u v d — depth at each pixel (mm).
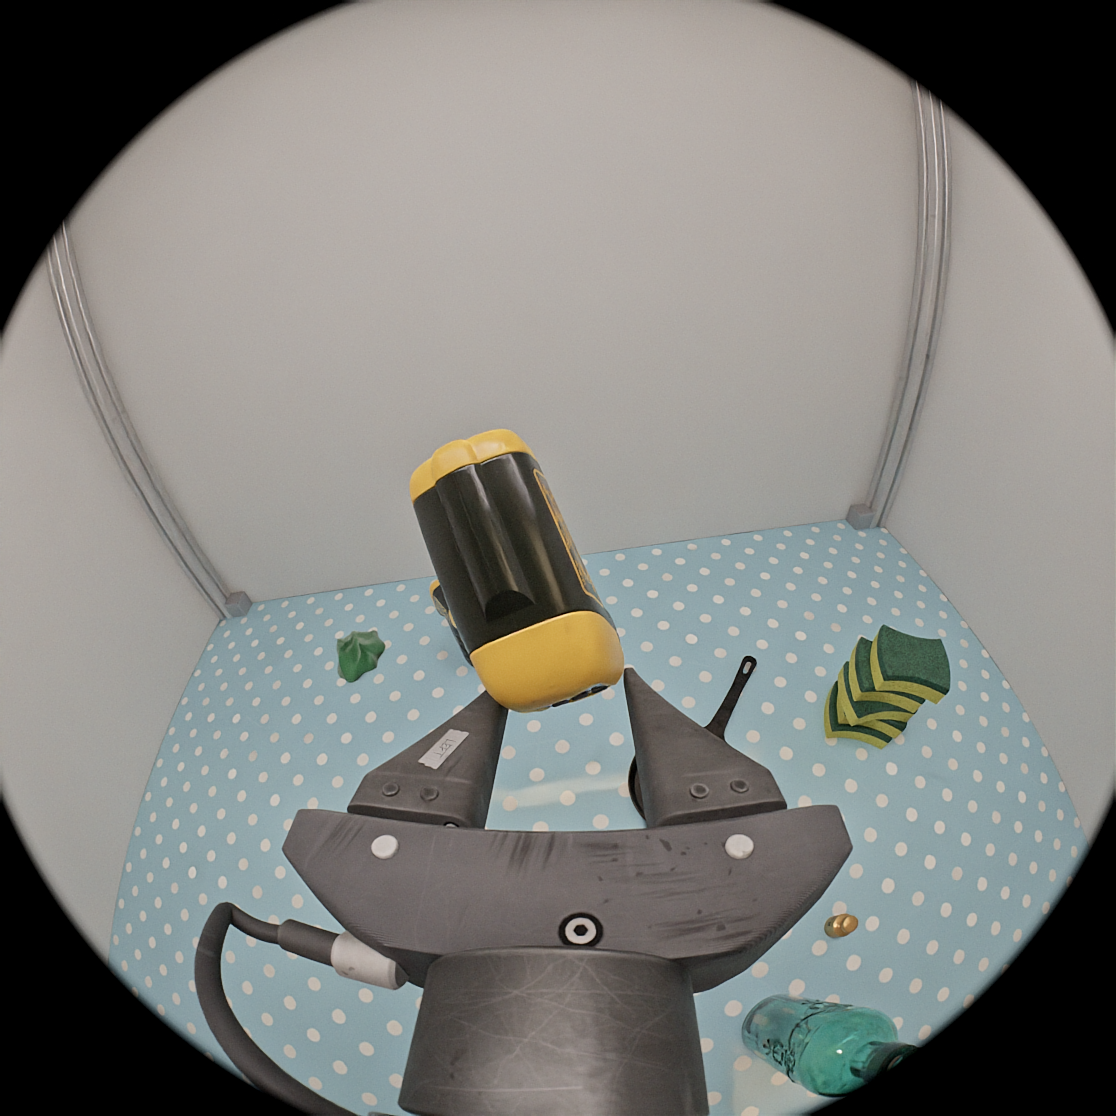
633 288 443
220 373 437
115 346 356
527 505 114
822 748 405
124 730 399
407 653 591
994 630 418
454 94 265
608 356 501
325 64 199
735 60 228
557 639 110
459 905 59
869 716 358
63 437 322
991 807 277
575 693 116
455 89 260
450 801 90
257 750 472
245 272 359
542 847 72
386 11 161
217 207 289
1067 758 246
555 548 114
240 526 604
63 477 330
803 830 67
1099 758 189
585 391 530
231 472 538
